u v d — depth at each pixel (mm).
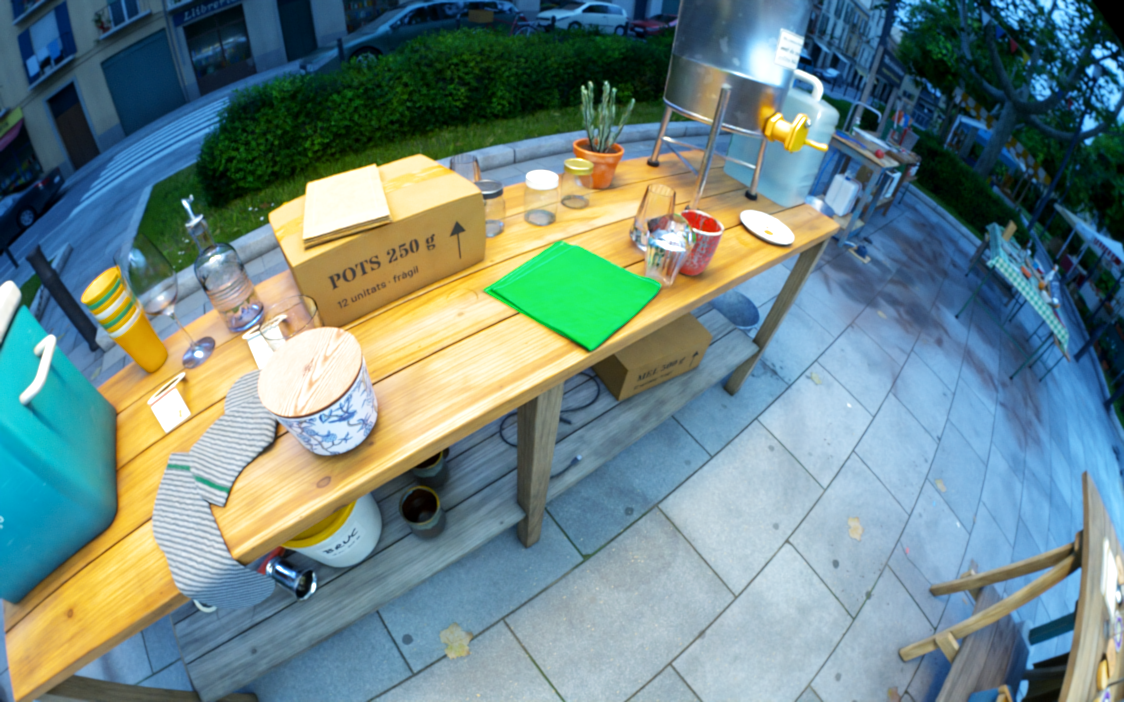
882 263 2356
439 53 2259
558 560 1188
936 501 1286
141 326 464
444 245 584
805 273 1015
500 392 512
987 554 1124
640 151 2951
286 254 466
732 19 448
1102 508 369
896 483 1337
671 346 1096
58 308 1965
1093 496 393
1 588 239
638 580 1158
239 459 441
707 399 1528
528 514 954
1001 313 2382
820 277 2096
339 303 536
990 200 3059
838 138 1878
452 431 482
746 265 700
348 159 2552
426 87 2455
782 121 593
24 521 254
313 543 679
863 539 1211
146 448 449
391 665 1001
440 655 1026
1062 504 1221
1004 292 2451
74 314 1422
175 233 2099
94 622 304
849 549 1193
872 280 2178
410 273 583
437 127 2838
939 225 3376
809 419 1497
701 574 1165
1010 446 1466
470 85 2592
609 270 650
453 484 1007
